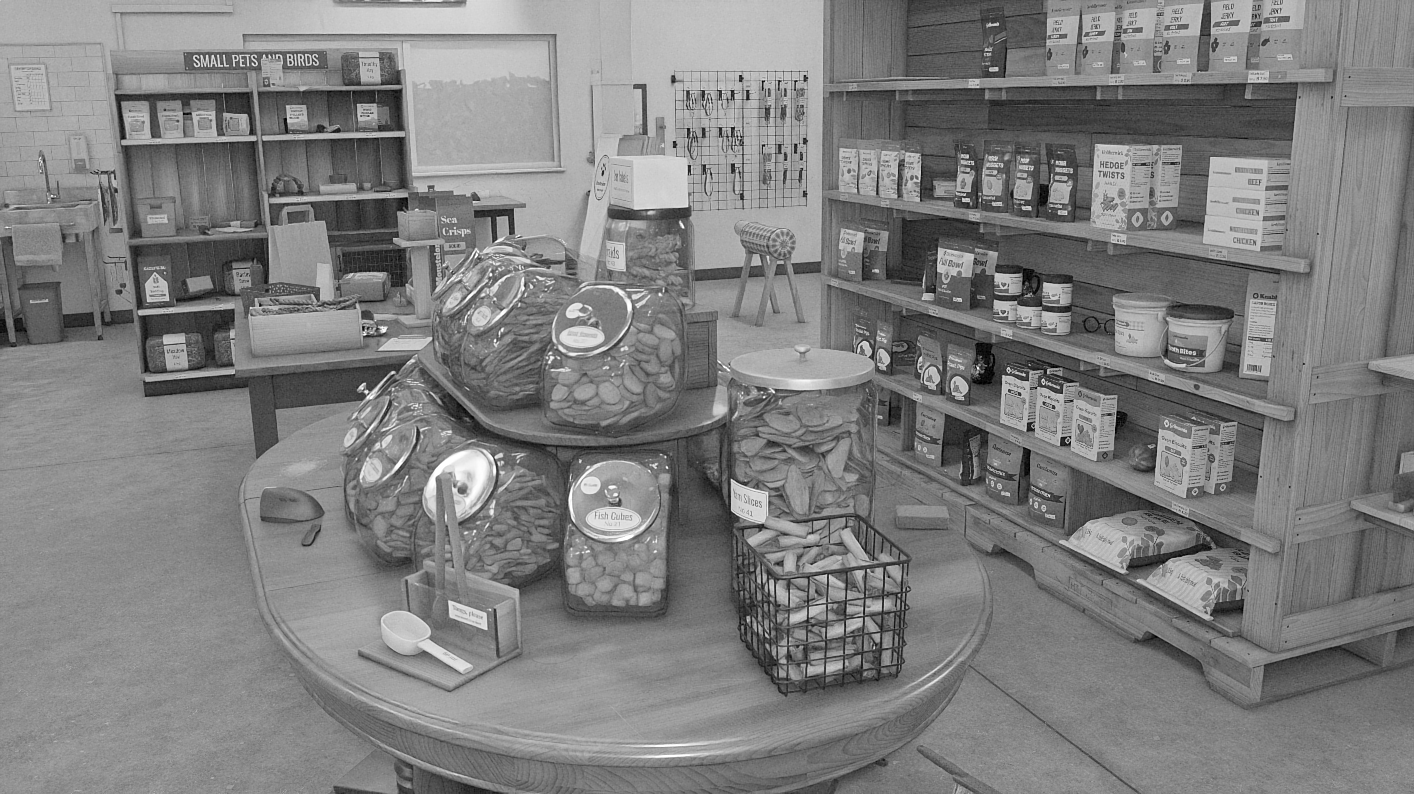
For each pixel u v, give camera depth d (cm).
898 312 518.9
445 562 185.1
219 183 669.6
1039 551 368.4
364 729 161.5
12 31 783.1
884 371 466.0
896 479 448.6
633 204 201.5
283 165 680.3
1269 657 291.5
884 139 497.4
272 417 378.8
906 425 458.6
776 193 1019.7
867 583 149.8
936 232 484.9
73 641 339.2
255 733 288.5
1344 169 277.9
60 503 459.7
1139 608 327.3
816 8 995.2
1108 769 268.3
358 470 216.3
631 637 168.6
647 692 152.8
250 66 660.9
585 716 146.9
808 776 149.6
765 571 157.7
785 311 859.5
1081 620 345.8
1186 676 310.9
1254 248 287.0
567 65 928.4
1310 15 263.5
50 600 367.9
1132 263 378.5
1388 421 298.2
